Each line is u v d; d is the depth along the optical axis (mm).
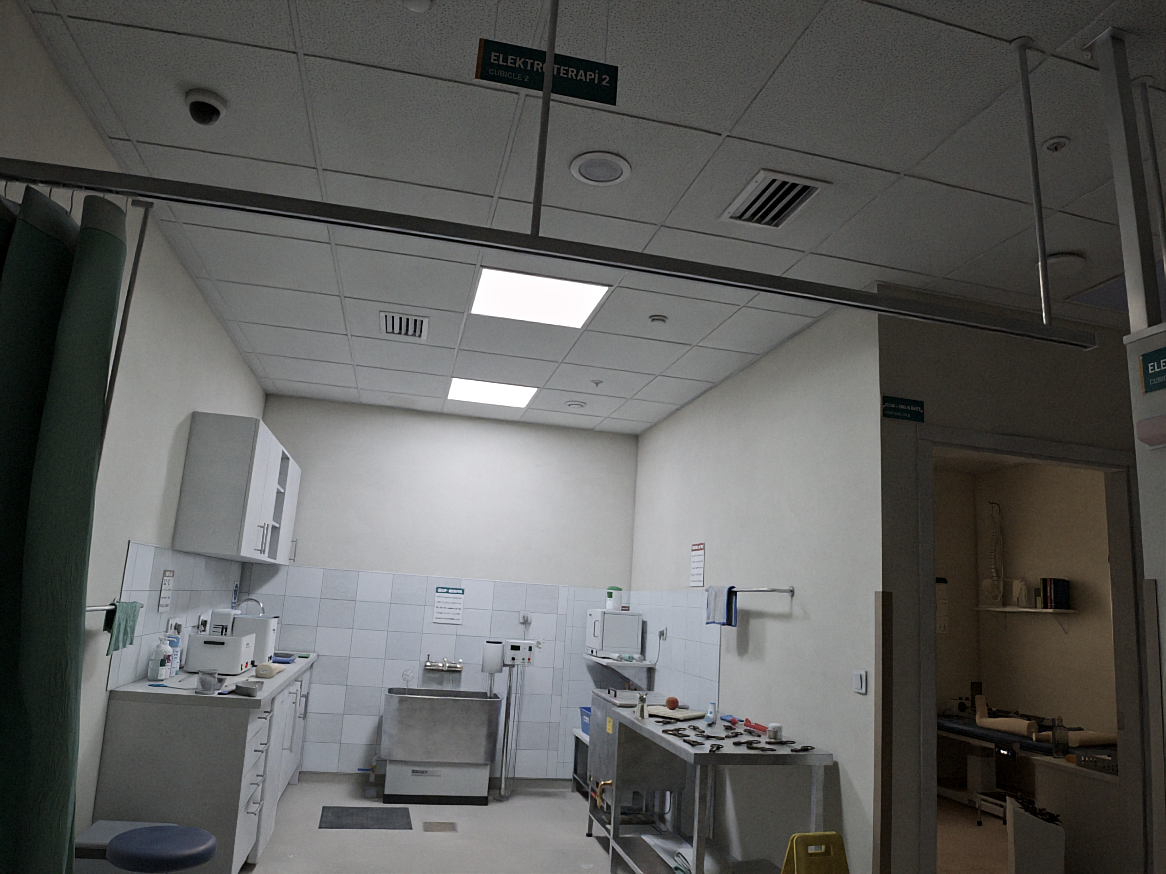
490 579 5861
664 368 4545
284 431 5717
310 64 2040
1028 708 6077
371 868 3780
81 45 1994
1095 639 5542
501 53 1582
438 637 5690
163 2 1823
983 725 5668
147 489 3294
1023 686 6159
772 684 3671
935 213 2590
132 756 3019
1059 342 1637
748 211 2663
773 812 3510
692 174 2470
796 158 2338
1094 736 4986
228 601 5128
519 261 3207
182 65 2061
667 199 2636
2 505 1087
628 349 4231
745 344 4025
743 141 2273
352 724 5443
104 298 1178
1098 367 3370
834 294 1499
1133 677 3138
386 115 2254
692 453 5080
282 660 4587
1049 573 6043
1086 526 5744
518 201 2719
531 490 6059
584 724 5579
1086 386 3333
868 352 3183
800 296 1506
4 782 1102
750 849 3679
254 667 4278
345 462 5777
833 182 2453
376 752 5444
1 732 1103
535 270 3286
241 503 3839
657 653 5293
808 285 1489
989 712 5997
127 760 3012
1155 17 1648
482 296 3604
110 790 2977
